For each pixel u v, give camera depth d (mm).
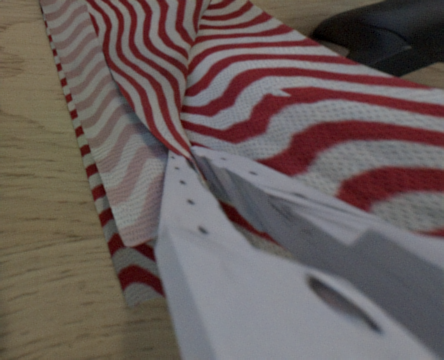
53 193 104
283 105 87
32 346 94
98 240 104
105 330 99
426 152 73
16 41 116
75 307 98
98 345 98
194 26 123
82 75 117
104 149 106
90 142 109
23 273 96
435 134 74
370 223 50
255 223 67
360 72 89
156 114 102
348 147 78
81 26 123
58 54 116
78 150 110
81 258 101
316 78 89
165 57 119
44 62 117
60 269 99
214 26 135
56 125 110
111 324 100
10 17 118
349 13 140
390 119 77
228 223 51
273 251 83
